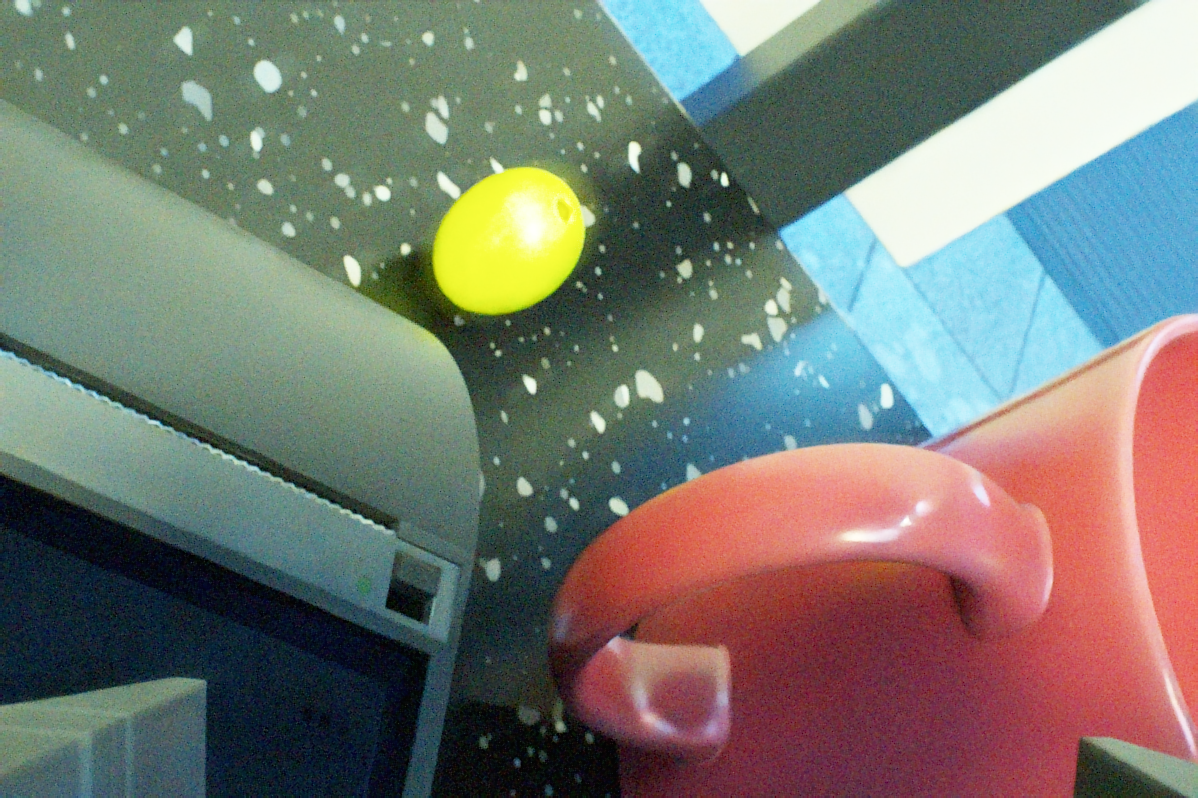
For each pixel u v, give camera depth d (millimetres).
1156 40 450
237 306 228
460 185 346
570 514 338
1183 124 2476
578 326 355
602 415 352
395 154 338
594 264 364
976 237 2055
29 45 292
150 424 214
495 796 307
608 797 323
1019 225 2120
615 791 325
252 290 232
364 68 339
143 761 89
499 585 322
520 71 367
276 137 320
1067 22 421
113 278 216
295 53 329
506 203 317
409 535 234
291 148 322
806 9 477
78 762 81
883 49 440
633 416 358
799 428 390
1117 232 2262
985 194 488
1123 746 94
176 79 310
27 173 216
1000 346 2018
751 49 484
